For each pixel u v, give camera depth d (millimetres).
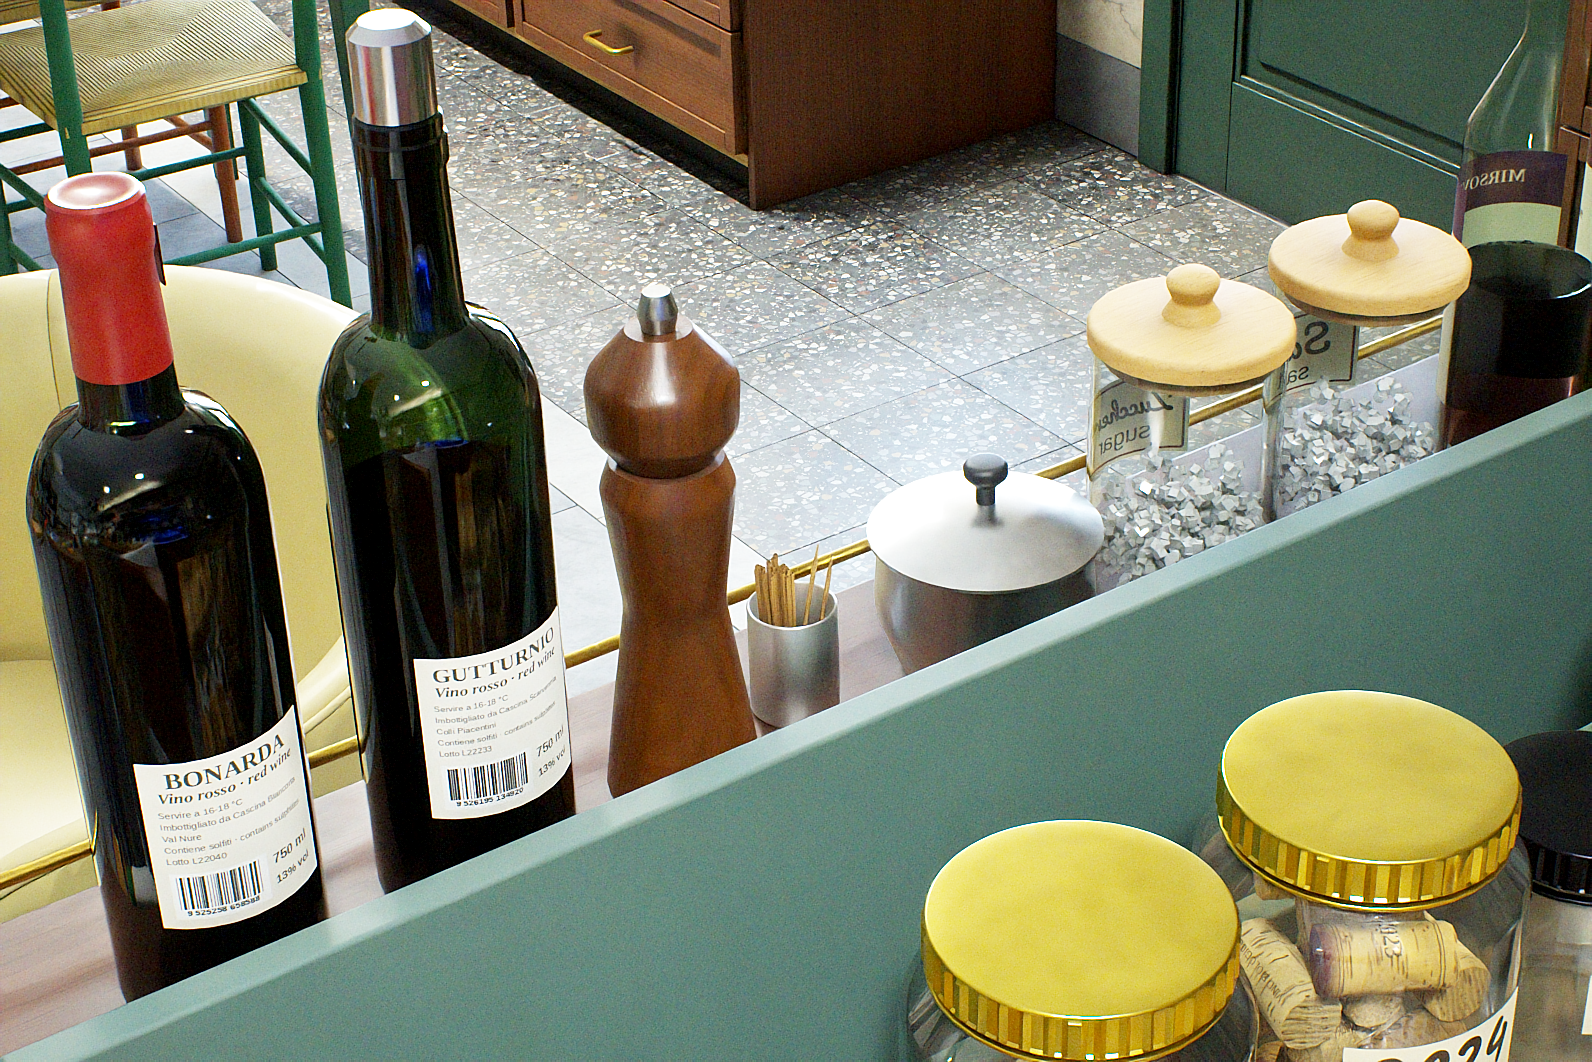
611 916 931
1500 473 1122
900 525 1082
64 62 3569
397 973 885
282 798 898
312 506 2331
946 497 1088
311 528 2338
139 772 870
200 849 886
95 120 3641
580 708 1101
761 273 4229
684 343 943
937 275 4204
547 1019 934
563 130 4745
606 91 4805
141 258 810
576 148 4677
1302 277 1136
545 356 4009
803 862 976
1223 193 4435
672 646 995
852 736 963
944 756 996
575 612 3406
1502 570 1152
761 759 947
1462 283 1136
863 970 1020
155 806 876
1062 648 1009
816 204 4445
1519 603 1170
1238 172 4370
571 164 4615
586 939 929
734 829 948
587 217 4428
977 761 1008
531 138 4717
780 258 4274
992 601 1055
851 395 3877
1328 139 4173
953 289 4161
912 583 1066
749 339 4037
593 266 4268
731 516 982
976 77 4579
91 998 956
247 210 4491
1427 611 1133
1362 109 4110
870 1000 1029
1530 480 1137
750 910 970
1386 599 1113
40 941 984
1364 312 1124
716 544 978
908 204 4434
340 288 3931
